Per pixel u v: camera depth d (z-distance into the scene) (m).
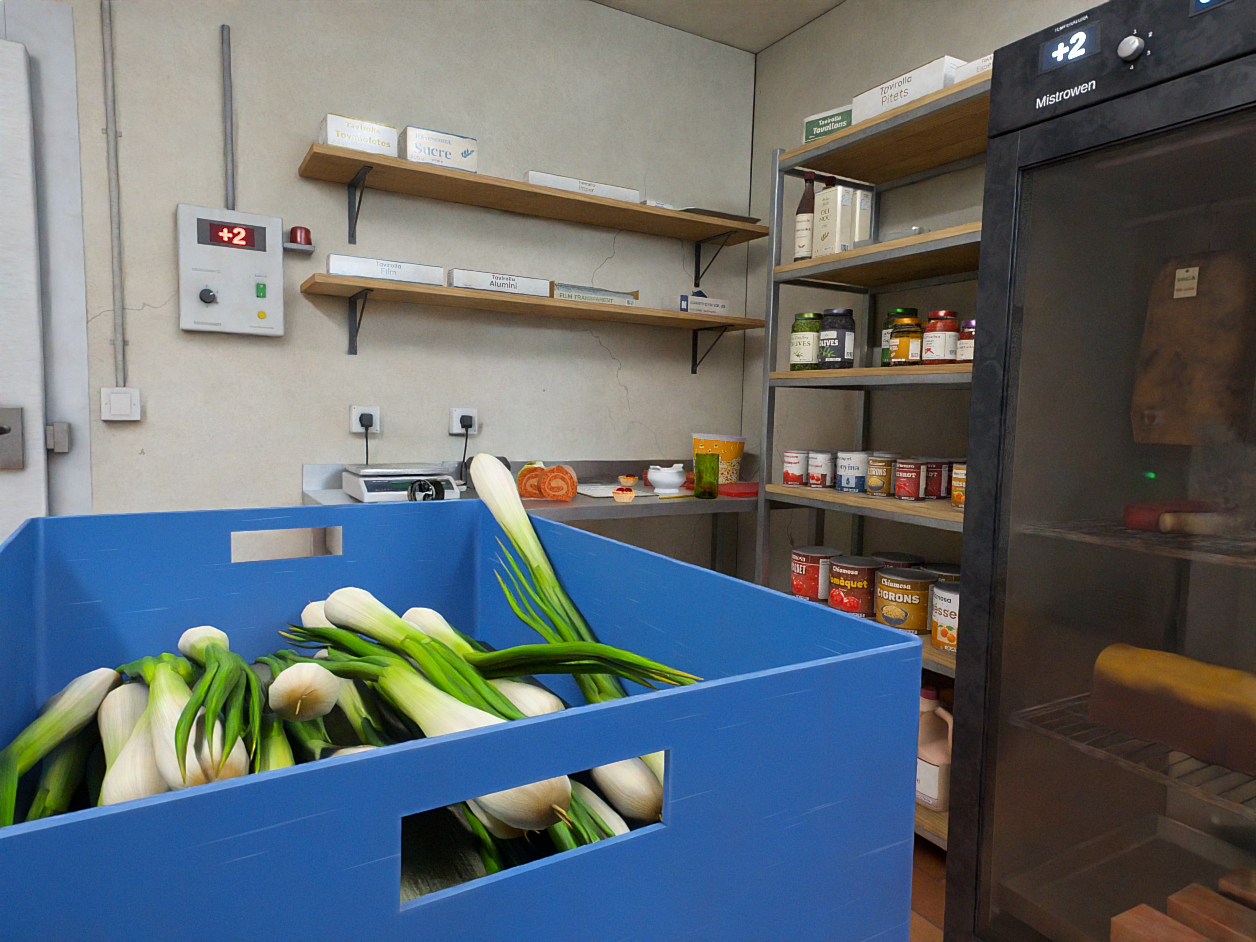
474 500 0.872
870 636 0.399
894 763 0.363
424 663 0.526
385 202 2.479
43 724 0.472
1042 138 1.320
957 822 1.483
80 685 0.536
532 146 2.708
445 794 0.250
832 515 2.824
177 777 0.355
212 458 2.292
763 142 3.125
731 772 0.312
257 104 2.282
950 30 2.383
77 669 0.695
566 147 2.772
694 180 3.055
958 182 2.359
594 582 0.650
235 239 2.221
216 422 2.290
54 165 2.057
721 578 0.504
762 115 3.129
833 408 2.810
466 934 0.257
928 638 2.038
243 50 2.255
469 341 2.650
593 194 2.566
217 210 2.196
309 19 2.335
